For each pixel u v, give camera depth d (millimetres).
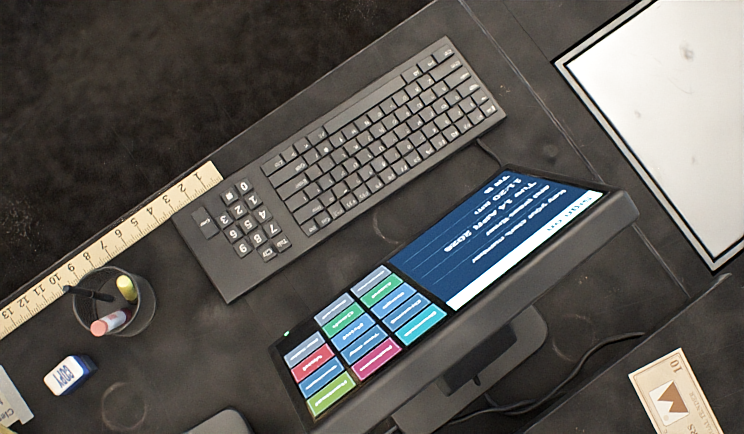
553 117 1223
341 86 1229
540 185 950
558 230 826
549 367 1174
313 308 1185
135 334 1177
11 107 2202
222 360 1175
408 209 1205
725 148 1218
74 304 1087
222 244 1180
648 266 1194
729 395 987
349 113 1204
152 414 1164
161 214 1198
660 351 994
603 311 1185
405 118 1199
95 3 2241
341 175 1187
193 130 2194
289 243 1171
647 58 1236
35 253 2149
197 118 2198
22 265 2144
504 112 1203
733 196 1208
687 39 1241
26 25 2233
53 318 1182
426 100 1203
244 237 1181
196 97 2206
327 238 1186
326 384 852
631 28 1243
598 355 1177
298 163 1192
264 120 1222
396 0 2243
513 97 1228
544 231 843
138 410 1165
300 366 929
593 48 1238
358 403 793
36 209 2164
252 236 1175
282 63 2219
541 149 1217
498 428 1163
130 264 1193
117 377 1171
